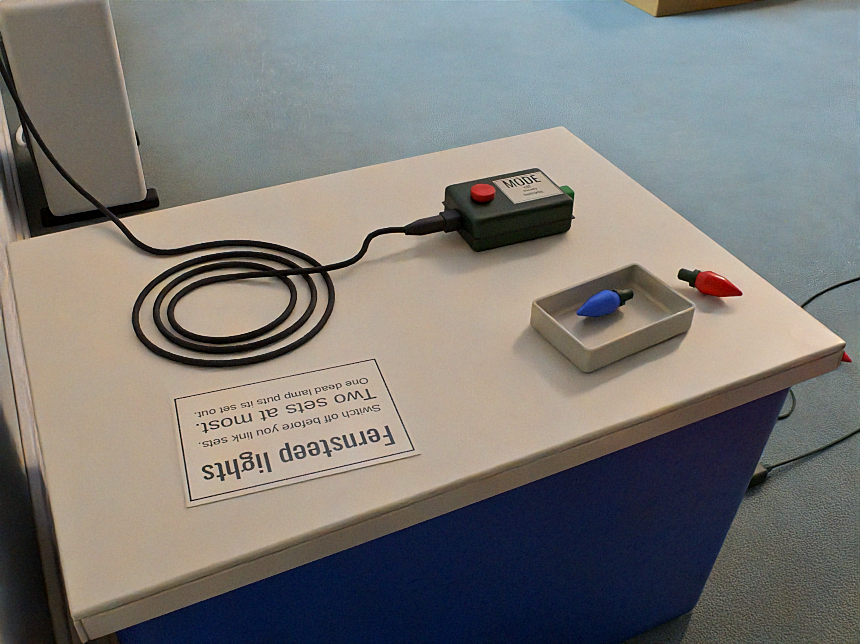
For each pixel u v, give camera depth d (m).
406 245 0.547
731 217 1.065
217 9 1.626
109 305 0.496
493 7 1.649
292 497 0.388
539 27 1.569
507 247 0.547
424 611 0.467
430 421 0.427
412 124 1.253
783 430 0.780
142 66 1.411
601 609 0.561
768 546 0.680
